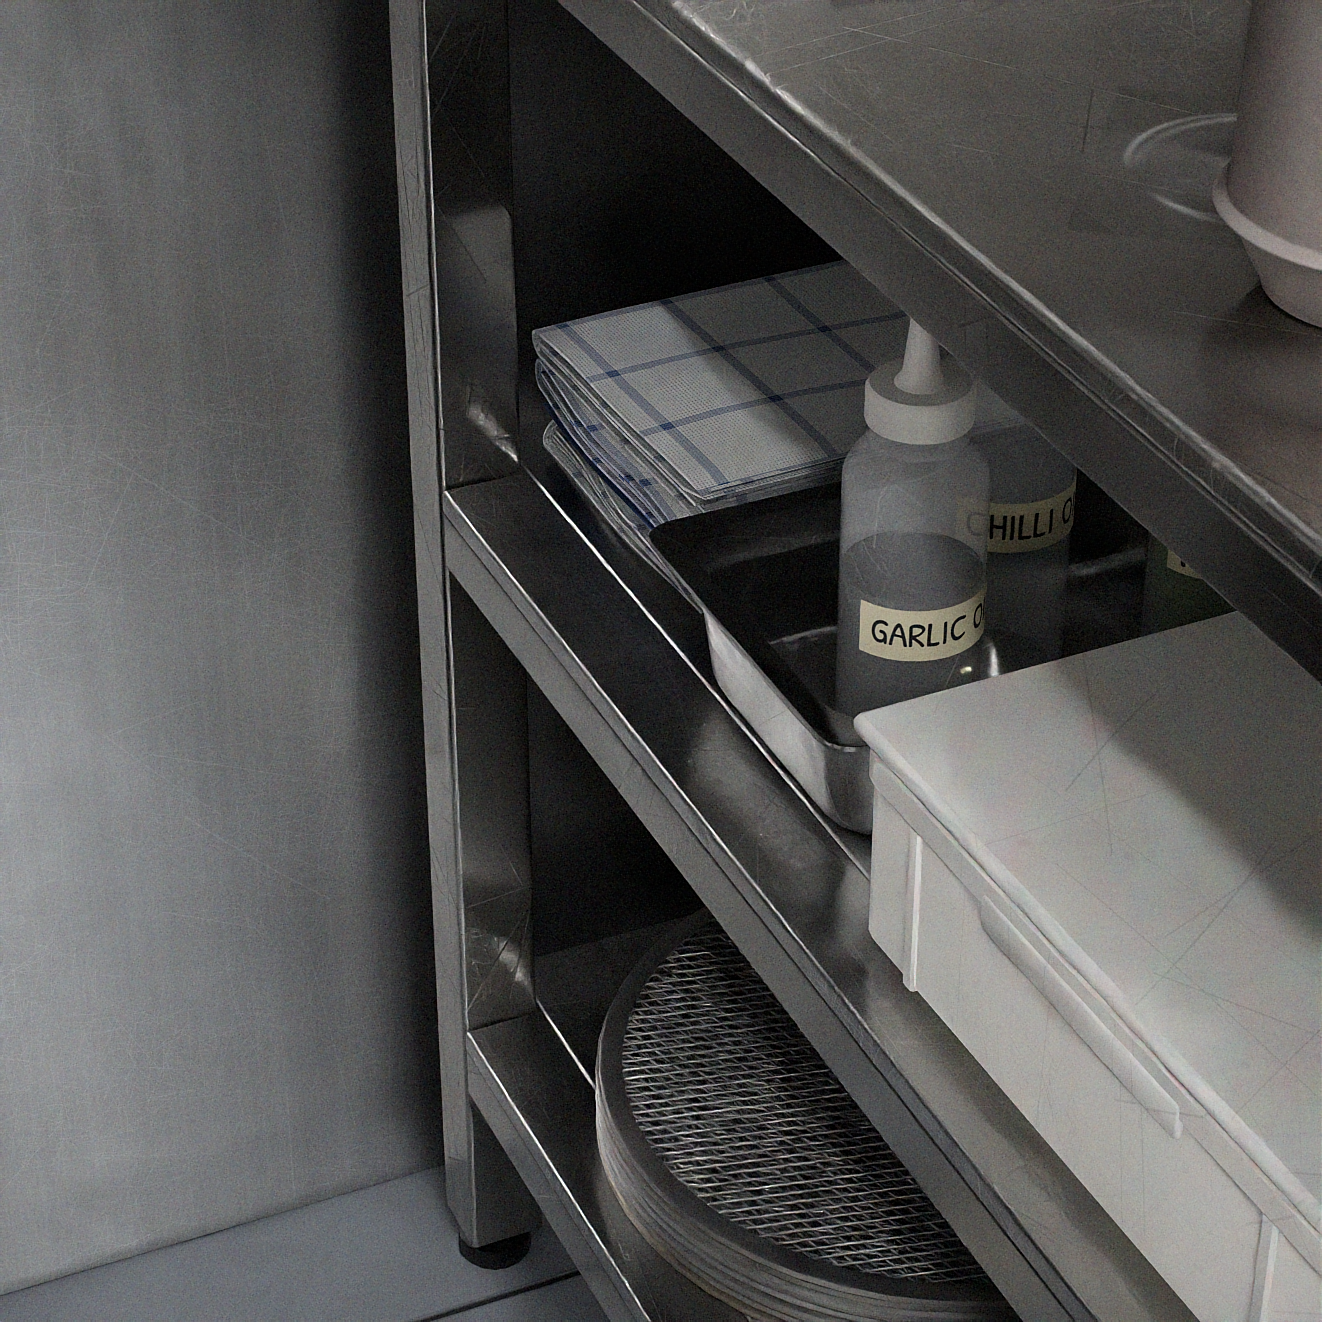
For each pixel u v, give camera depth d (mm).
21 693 1581
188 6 1442
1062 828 1124
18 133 1439
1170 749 1162
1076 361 886
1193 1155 1034
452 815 1611
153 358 1521
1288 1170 982
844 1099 1595
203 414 1546
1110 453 881
